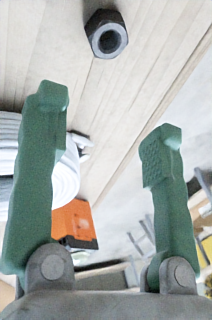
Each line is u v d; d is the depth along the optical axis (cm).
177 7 22.5
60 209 42.3
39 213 11.0
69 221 41.8
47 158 12.4
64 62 24.0
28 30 20.9
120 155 39.3
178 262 12.9
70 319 8.4
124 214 315.4
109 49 22.2
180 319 10.2
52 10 20.2
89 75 25.8
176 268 12.6
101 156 38.2
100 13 20.3
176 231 14.1
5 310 10.3
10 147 24.0
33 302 8.3
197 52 27.1
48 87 13.5
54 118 13.6
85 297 9.1
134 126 34.3
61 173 28.7
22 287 10.7
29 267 9.7
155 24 23.2
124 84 27.9
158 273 12.9
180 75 29.1
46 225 10.9
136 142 37.7
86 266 489.3
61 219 41.4
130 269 540.5
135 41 24.1
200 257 554.2
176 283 12.3
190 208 287.6
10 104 26.3
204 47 26.8
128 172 230.5
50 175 12.2
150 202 304.3
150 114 33.1
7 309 10.0
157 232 15.1
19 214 10.6
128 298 9.8
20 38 21.3
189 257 13.6
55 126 13.4
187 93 164.6
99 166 40.4
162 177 15.6
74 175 28.9
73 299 8.9
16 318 8.2
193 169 258.3
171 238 14.0
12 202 11.1
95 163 39.3
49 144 12.8
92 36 20.6
